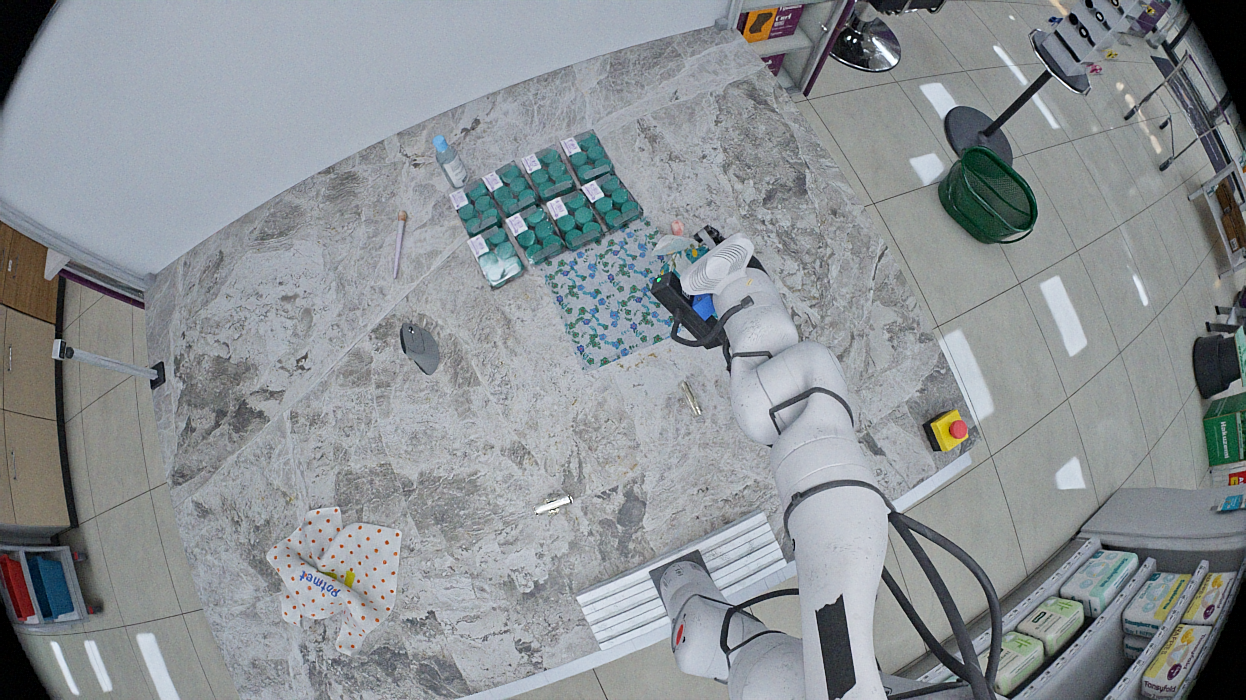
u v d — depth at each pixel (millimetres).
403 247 1006
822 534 259
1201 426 1613
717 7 1089
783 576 863
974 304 1755
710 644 498
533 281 987
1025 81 2075
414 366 949
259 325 968
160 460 1594
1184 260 1853
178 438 907
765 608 1512
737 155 1057
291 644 814
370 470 902
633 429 924
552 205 995
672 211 1023
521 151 1057
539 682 817
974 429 920
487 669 819
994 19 2198
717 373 947
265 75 729
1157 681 566
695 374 947
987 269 1791
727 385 942
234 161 870
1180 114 2230
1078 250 1828
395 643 826
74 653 1298
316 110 882
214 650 1422
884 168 1888
